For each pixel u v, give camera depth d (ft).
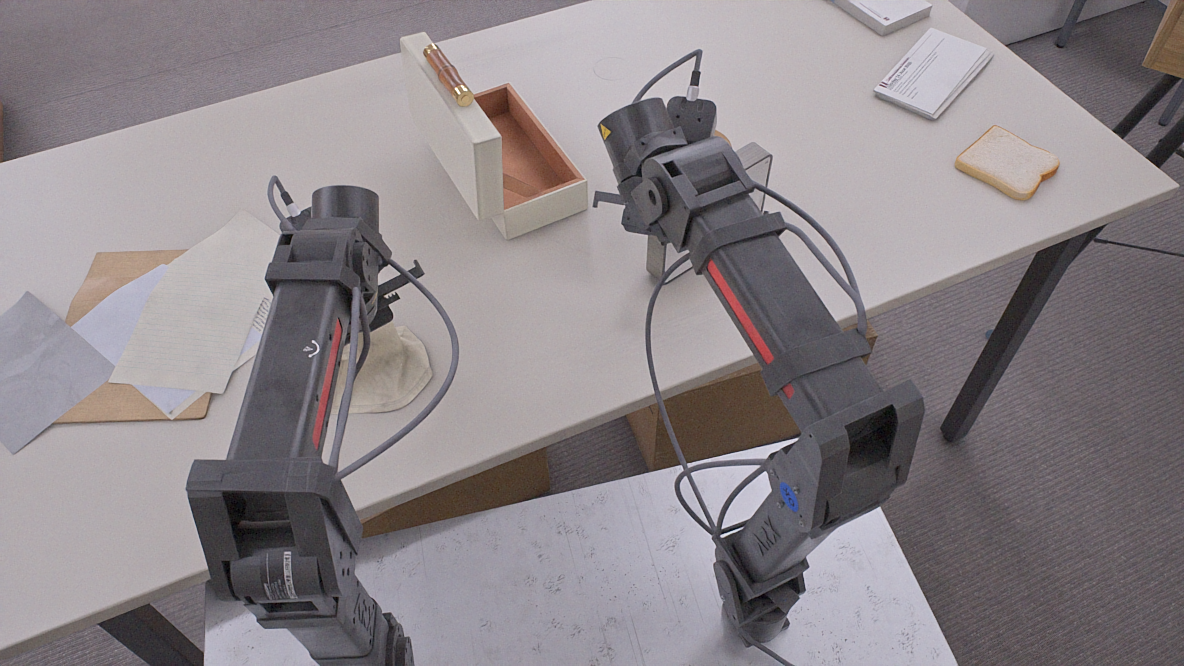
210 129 4.596
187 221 4.186
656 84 4.740
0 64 9.096
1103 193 4.165
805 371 2.008
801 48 4.909
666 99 4.661
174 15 9.564
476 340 3.715
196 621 5.477
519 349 3.681
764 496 3.472
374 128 4.570
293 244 2.418
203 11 9.597
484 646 3.139
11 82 8.903
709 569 3.295
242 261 3.998
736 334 3.704
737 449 6.079
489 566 3.321
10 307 3.884
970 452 6.081
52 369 3.650
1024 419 6.232
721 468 3.552
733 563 2.803
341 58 9.012
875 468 2.113
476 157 3.616
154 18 9.539
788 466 2.101
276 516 2.019
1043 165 4.229
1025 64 4.780
